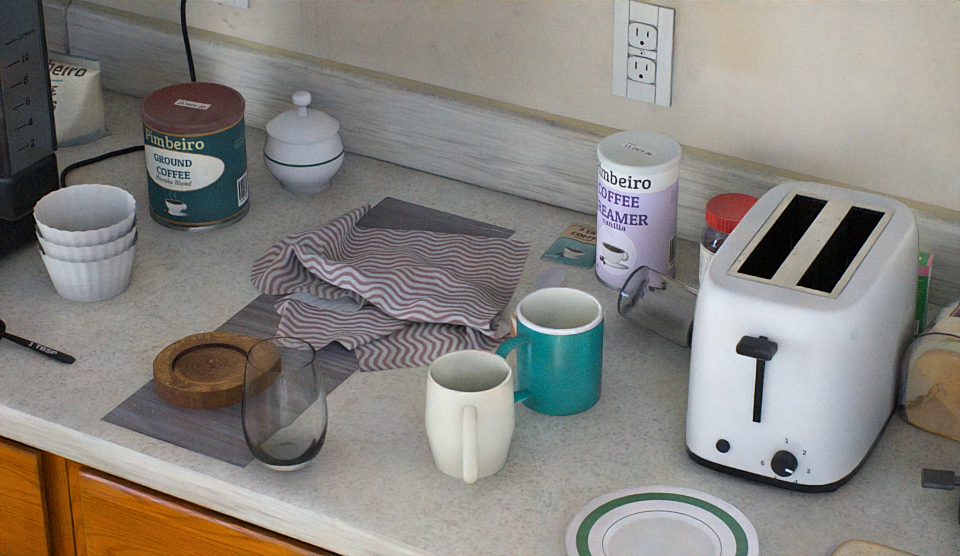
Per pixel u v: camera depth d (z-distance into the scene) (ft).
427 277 7.858
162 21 9.130
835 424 6.739
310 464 7.027
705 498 6.789
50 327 7.742
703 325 6.770
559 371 7.160
